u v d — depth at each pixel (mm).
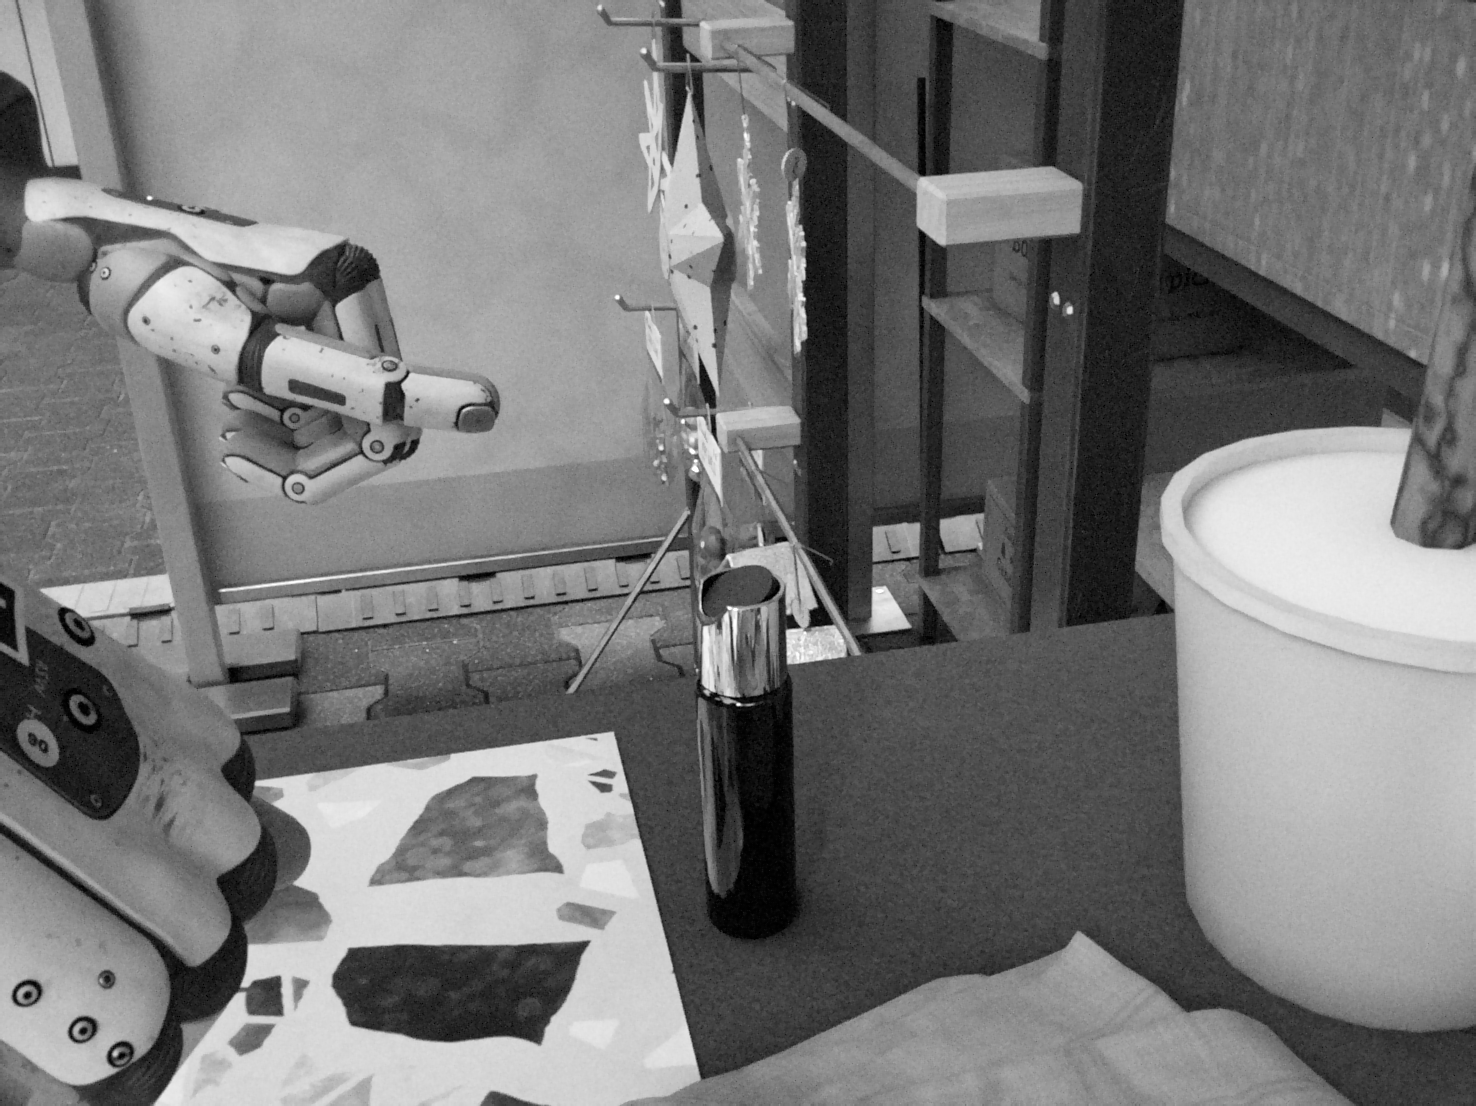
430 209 2061
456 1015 512
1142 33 673
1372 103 1105
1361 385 2467
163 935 222
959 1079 445
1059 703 672
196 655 2202
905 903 557
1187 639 491
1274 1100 434
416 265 2089
